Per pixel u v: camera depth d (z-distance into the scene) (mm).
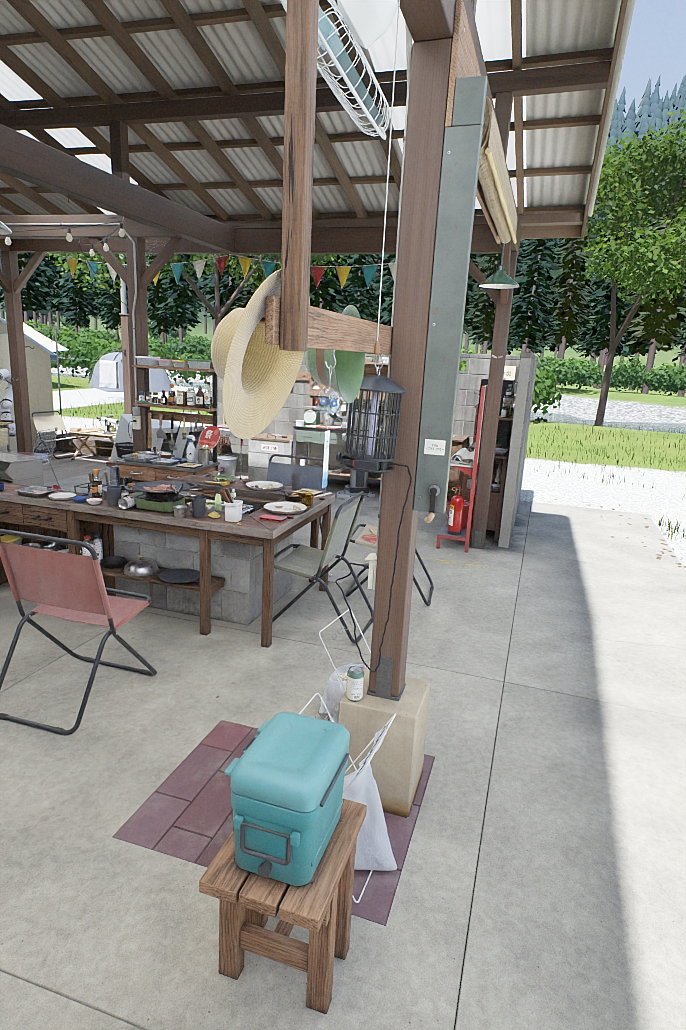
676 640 4127
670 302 49247
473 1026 1684
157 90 4227
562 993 1784
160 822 2326
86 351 31653
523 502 8054
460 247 1999
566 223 5181
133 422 5892
